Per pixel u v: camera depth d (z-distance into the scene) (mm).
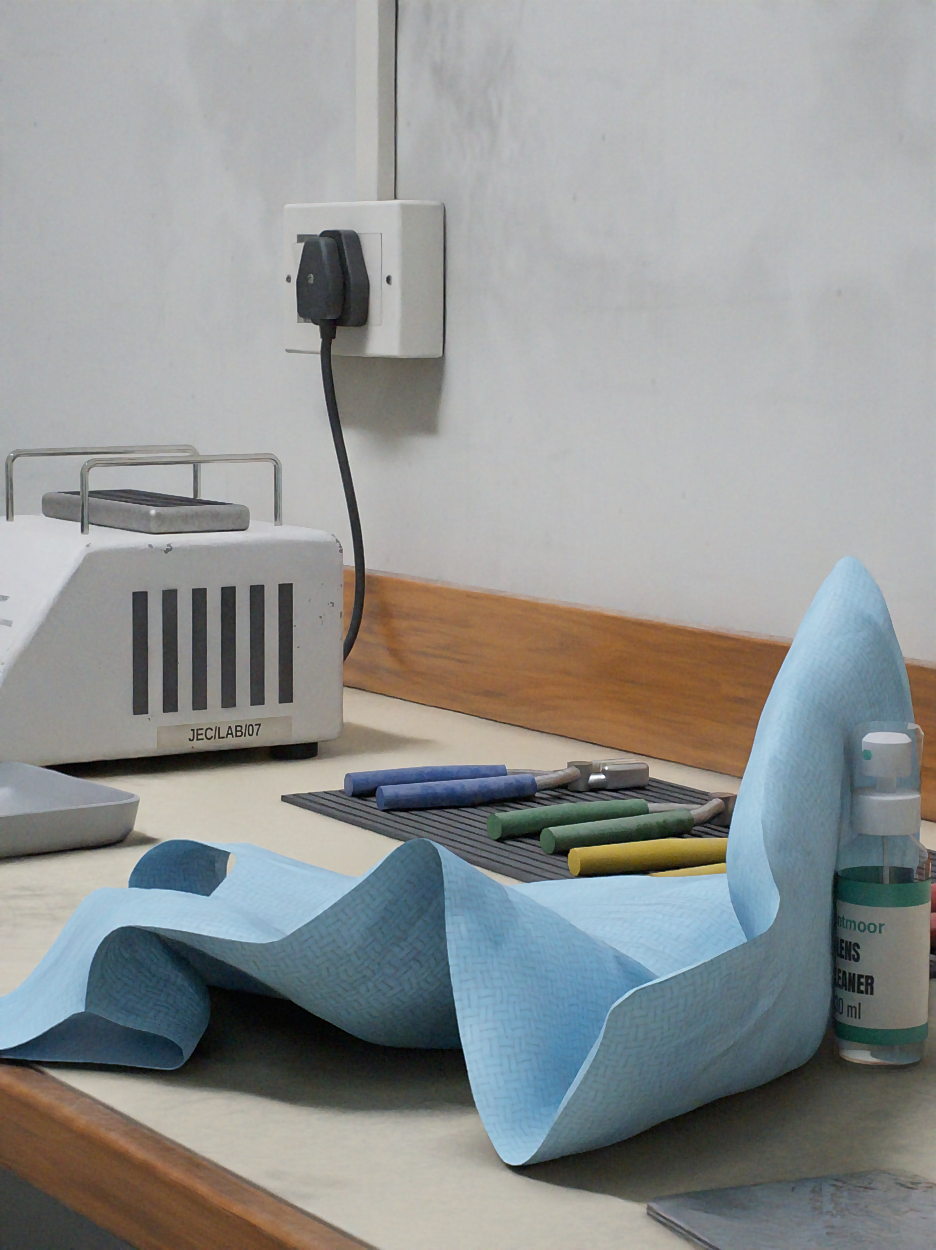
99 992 920
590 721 1578
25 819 1255
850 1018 929
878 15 1385
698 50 1501
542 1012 864
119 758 1469
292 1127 864
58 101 2129
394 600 1739
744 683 1465
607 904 1034
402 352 1699
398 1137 855
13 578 1477
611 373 1579
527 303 1642
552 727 1609
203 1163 828
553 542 1634
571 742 1585
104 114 2069
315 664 1518
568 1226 775
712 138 1495
